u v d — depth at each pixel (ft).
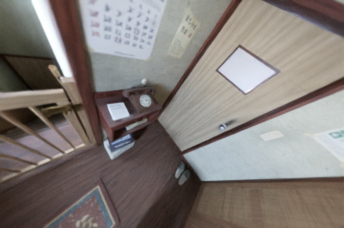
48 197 2.298
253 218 2.030
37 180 2.373
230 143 2.895
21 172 2.158
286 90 1.971
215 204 2.909
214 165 3.568
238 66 2.414
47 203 2.242
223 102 2.878
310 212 1.608
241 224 2.092
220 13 2.044
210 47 2.667
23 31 6.338
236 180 3.097
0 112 1.134
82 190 2.618
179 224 3.154
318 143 1.765
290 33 1.735
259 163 2.527
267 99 2.205
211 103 3.140
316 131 1.738
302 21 1.620
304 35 1.647
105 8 0.919
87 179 2.792
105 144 3.136
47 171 2.534
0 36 5.972
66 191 2.480
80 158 3.003
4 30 5.904
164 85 3.025
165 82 2.909
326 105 1.588
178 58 2.349
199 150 3.853
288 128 1.968
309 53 1.667
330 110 1.577
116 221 2.555
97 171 3.003
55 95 1.353
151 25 1.317
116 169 3.264
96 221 2.403
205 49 2.701
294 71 1.832
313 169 1.906
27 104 1.227
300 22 1.636
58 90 1.370
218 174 3.569
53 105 10.722
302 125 1.829
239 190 2.763
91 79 1.381
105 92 1.688
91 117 1.965
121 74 1.647
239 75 2.456
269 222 1.832
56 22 0.787
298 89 1.864
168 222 3.054
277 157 2.233
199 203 3.355
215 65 2.720
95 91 1.581
